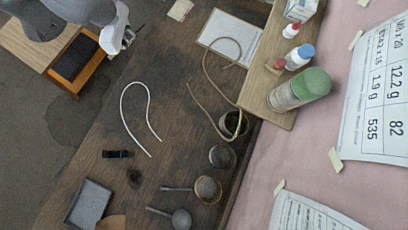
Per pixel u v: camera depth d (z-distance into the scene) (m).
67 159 1.743
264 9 1.192
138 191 0.920
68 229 0.873
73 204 0.905
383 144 0.382
